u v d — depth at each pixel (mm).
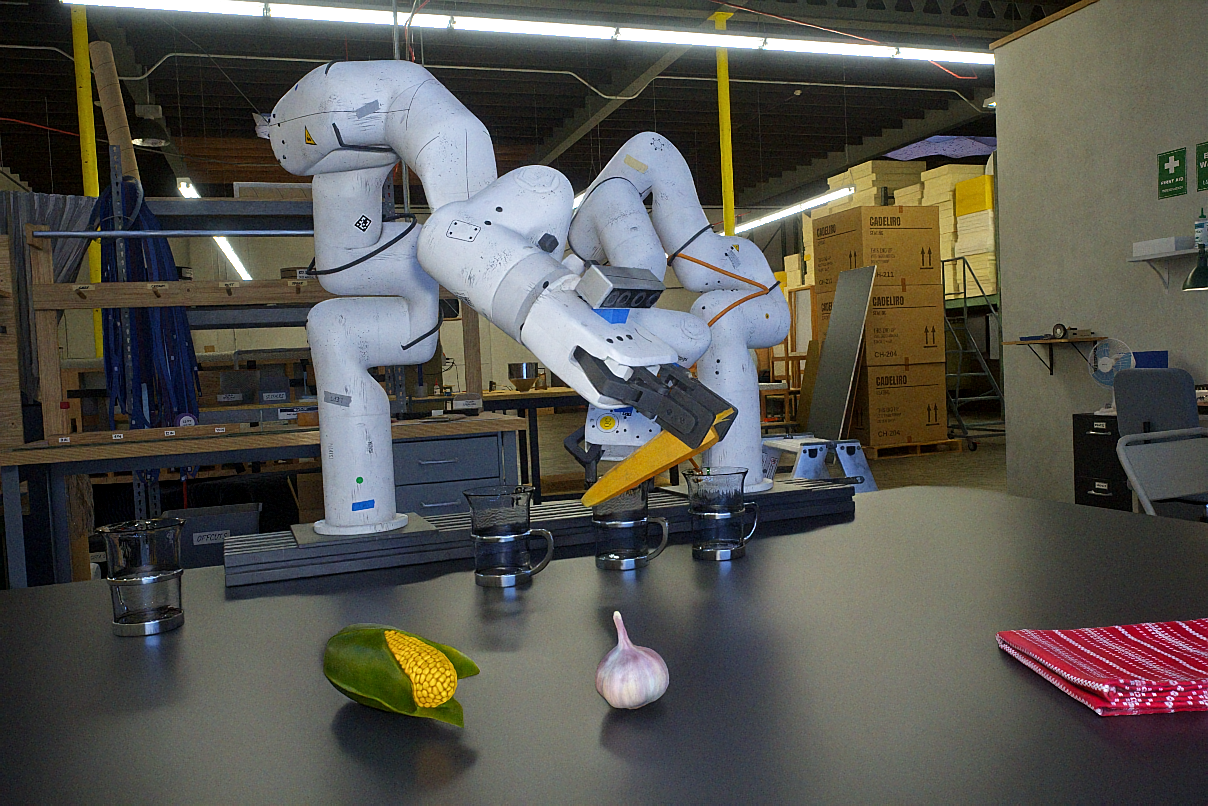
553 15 11009
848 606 973
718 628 917
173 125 14274
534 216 848
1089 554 1154
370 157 1117
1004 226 6552
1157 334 5456
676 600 1031
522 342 817
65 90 12748
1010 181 6473
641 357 746
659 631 917
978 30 10790
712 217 22662
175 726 727
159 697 796
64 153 16004
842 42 7739
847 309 9580
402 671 696
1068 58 5941
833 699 716
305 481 4597
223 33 10546
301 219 4991
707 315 1489
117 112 4714
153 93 12978
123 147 4701
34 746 700
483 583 1139
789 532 1390
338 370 1278
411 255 1248
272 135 1083
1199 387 4897
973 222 13091
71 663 907
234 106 13392
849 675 767
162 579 1000
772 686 750
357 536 1260
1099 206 5786
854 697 718
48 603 1166
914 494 1690
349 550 1259
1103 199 5755
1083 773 574
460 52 11908
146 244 4278
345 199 1182
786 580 1098
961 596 990
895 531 1358
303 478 4995
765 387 11960
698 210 1574
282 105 1049
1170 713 658
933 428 9817
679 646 866
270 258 19671
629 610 1000
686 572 1164
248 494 5473
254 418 4485
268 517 5631
